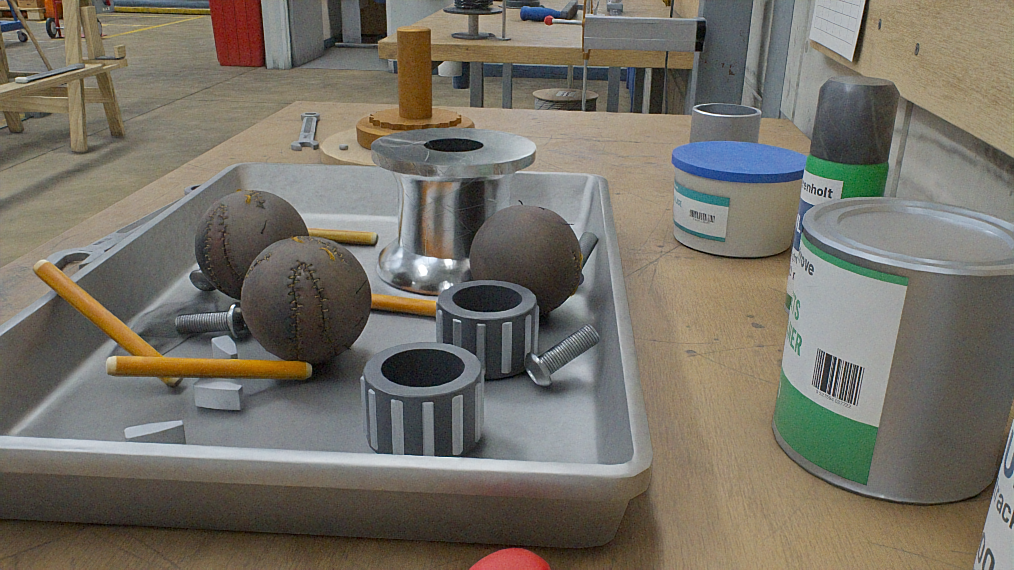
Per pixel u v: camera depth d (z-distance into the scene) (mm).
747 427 438
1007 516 273
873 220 405
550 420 434
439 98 6219
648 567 340
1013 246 368
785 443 417
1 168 4252
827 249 371
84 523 358
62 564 335
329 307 451
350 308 460
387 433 392
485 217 581
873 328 360
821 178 525
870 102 500
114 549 343
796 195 660
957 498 381
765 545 353
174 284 584
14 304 560
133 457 327
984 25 604
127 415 431
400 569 336
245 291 460
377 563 339
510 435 421
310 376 467
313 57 7849
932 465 373
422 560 341
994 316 348
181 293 574
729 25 1449
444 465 323
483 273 521
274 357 492
